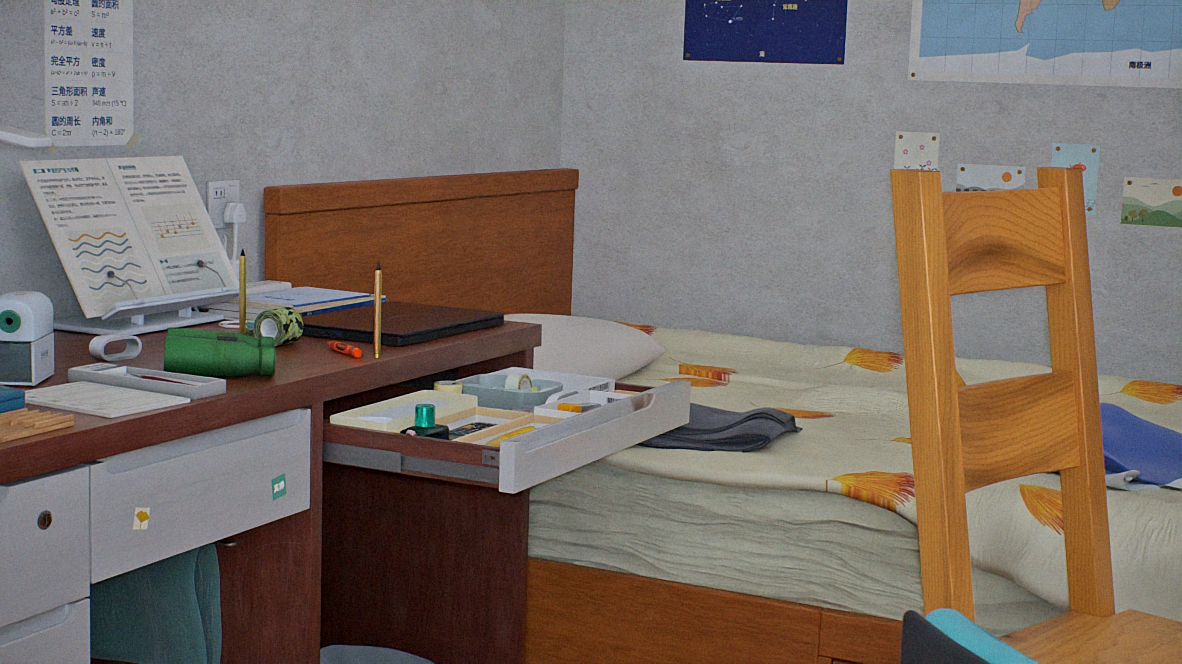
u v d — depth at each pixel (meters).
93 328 2.603
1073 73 3.657
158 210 2.765
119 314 2.569
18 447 1.836
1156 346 3.646
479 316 2.820
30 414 1.953
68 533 1.925
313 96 3.286
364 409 2.460
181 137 2.954
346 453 2.346
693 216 4.090
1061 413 2.289
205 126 3.008
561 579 2.951
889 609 2.714
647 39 4.091
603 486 2.928
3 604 1.846
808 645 2.759
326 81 3.320
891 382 3.549
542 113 4.125
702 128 4.054
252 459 2.218
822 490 2.743
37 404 2.055
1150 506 2.571
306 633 2.375
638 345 3.575
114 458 2.007
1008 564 2.597
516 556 2.923
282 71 3.192
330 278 3.299
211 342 2.271
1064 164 3.687
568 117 4.209
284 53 3.192
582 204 4.219
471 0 3.778
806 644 2.761
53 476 1.896
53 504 1.900
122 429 1.982
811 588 2.771
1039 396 2.270
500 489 2.239
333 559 3.097
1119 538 2.536
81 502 1.940
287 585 2.380
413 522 3.010
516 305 3.983
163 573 2.403
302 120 3.262
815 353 3.741
